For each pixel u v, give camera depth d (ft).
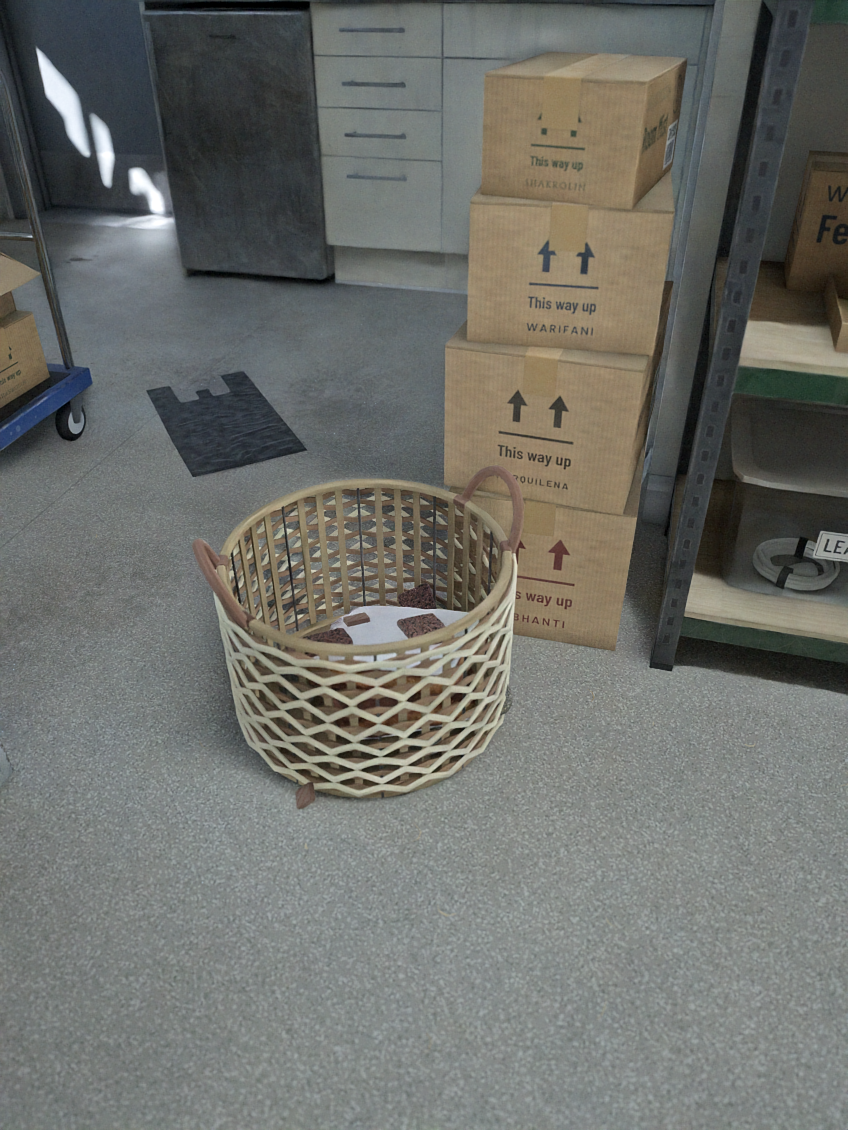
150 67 8.994
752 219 3.387
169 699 4.665
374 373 8.070
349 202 9.372
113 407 7.557
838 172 4.042
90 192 12.796
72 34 11.522
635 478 4.693
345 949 3.505
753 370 3.734
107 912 3.644
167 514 6.151
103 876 3.785
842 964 3.421
